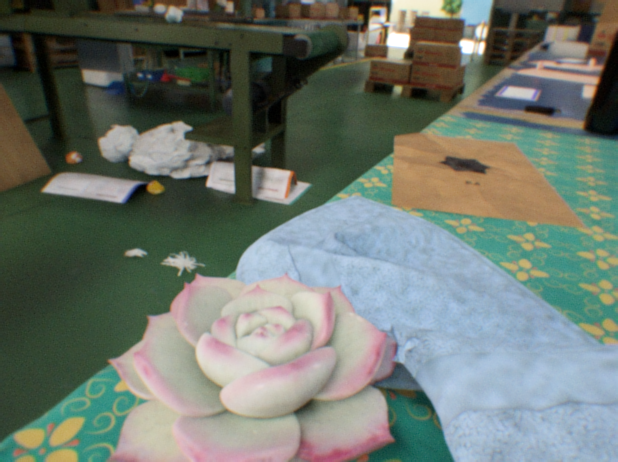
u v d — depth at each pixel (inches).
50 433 9.20
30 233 77.98
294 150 129.96
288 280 9.09
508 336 11.89
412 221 18.95
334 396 6.60
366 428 6.44
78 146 123.05
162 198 94.34
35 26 91.59
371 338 7.13
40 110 157.36
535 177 25.34
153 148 100.79
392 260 15.83
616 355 6.42
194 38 82.07
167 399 6.01
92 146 123.68
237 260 73.40
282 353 6.68
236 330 7.21
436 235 17.65
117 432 9.33
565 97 52.31
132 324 57.85
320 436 6.37
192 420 6.15
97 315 59.11
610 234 19.22
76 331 56.12
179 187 100.27
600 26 116.01
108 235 78.76
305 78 100.90
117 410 9.82
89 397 10.09
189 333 6.92
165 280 67.19
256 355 6.76
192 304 7.44
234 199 94.61
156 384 6.13
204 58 317.92
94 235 78.50
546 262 16.74
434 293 12.48
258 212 90.52
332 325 7.14
